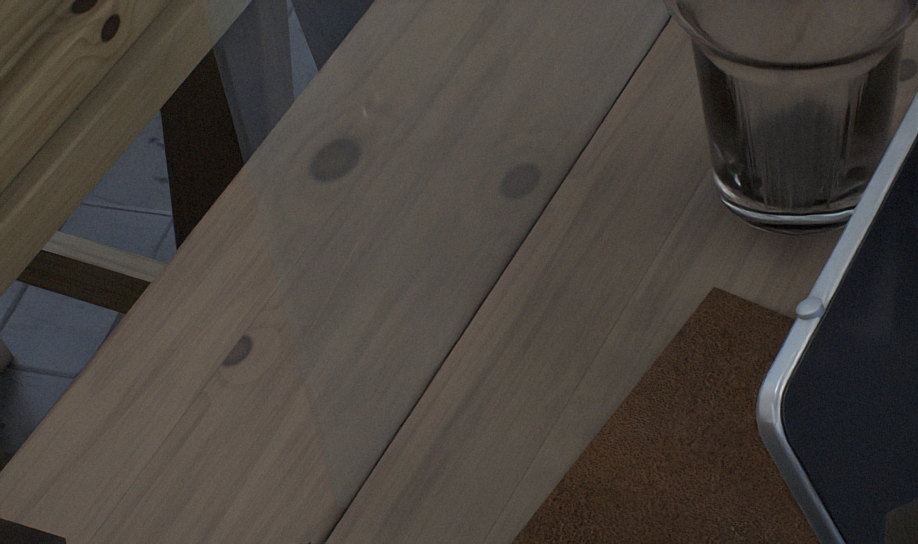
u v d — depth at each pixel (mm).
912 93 883
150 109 917
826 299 564
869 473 572
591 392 793
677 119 888
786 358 552
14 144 856
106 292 1602
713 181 861
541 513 754
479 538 753
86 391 821
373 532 760
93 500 784
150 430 804
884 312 583
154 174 2073
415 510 765
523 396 795
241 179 893
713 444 768
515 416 789
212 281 854
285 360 821
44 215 868
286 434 796
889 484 579
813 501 556
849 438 566
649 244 841
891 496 580
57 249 1587
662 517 748
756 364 791
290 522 767
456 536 755
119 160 2093
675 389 786
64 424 811
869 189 592
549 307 824
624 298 823
